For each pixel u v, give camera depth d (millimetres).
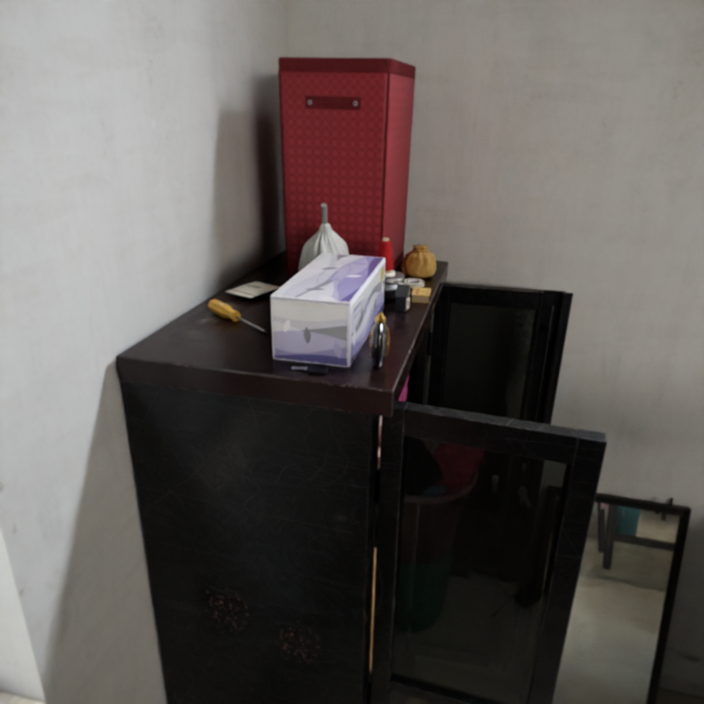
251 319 1049
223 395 874
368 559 951
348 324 841
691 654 1828
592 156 1374
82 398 848
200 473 943
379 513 930
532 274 1508
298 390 835
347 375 843
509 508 1638
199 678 1138
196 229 1109
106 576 956
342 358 863
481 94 1380
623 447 1626
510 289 1410
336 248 1124
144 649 1101
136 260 936
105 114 829
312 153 1170
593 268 1467
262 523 952
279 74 1130
